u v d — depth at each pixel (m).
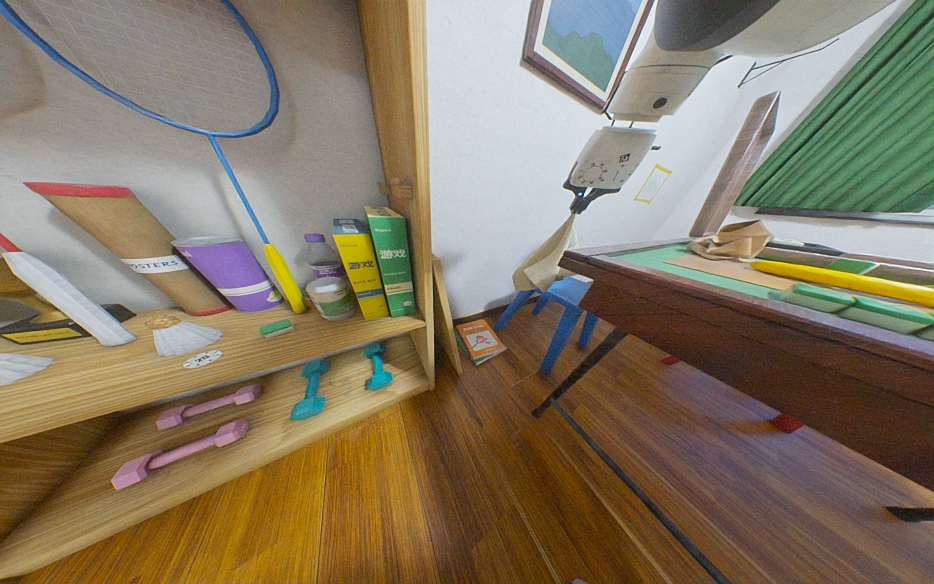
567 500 0.446
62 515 0.329
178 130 0.280
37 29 0.205
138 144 0.271
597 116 0.657
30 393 0.227
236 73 0.275
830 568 0.389
